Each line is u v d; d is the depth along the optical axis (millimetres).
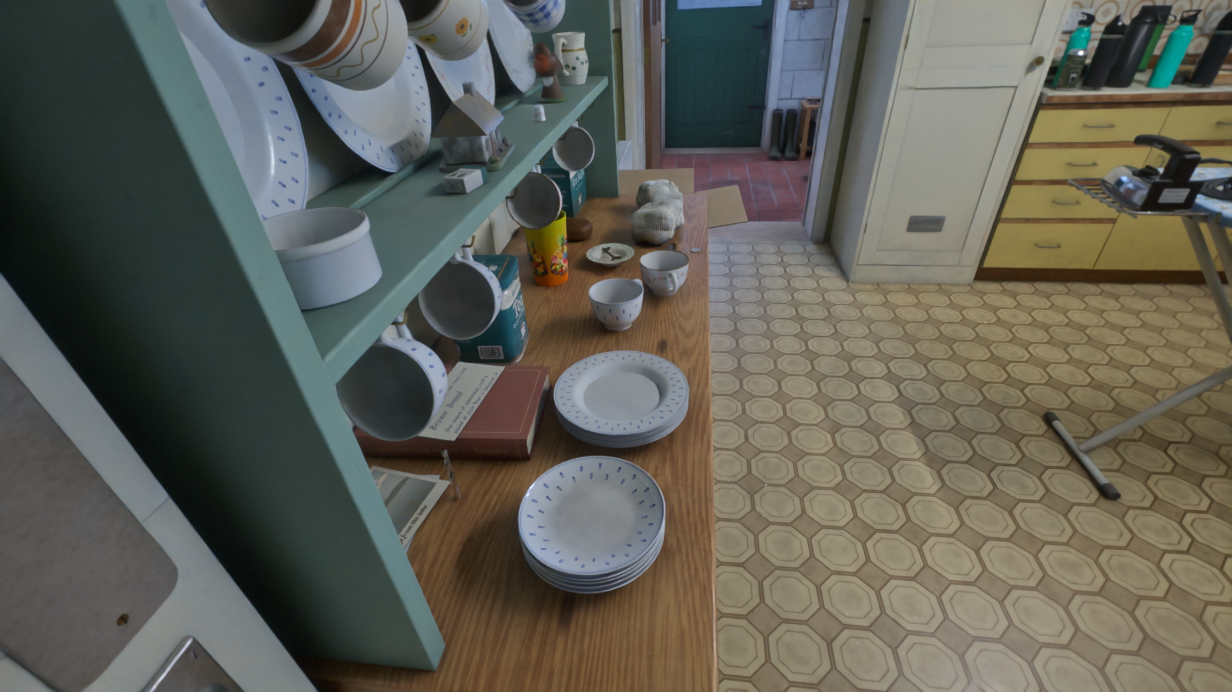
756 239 3351
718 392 2129
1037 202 2486
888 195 2568
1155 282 2693
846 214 2932
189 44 418
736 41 4701
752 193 4081
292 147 486
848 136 2956
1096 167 2375
